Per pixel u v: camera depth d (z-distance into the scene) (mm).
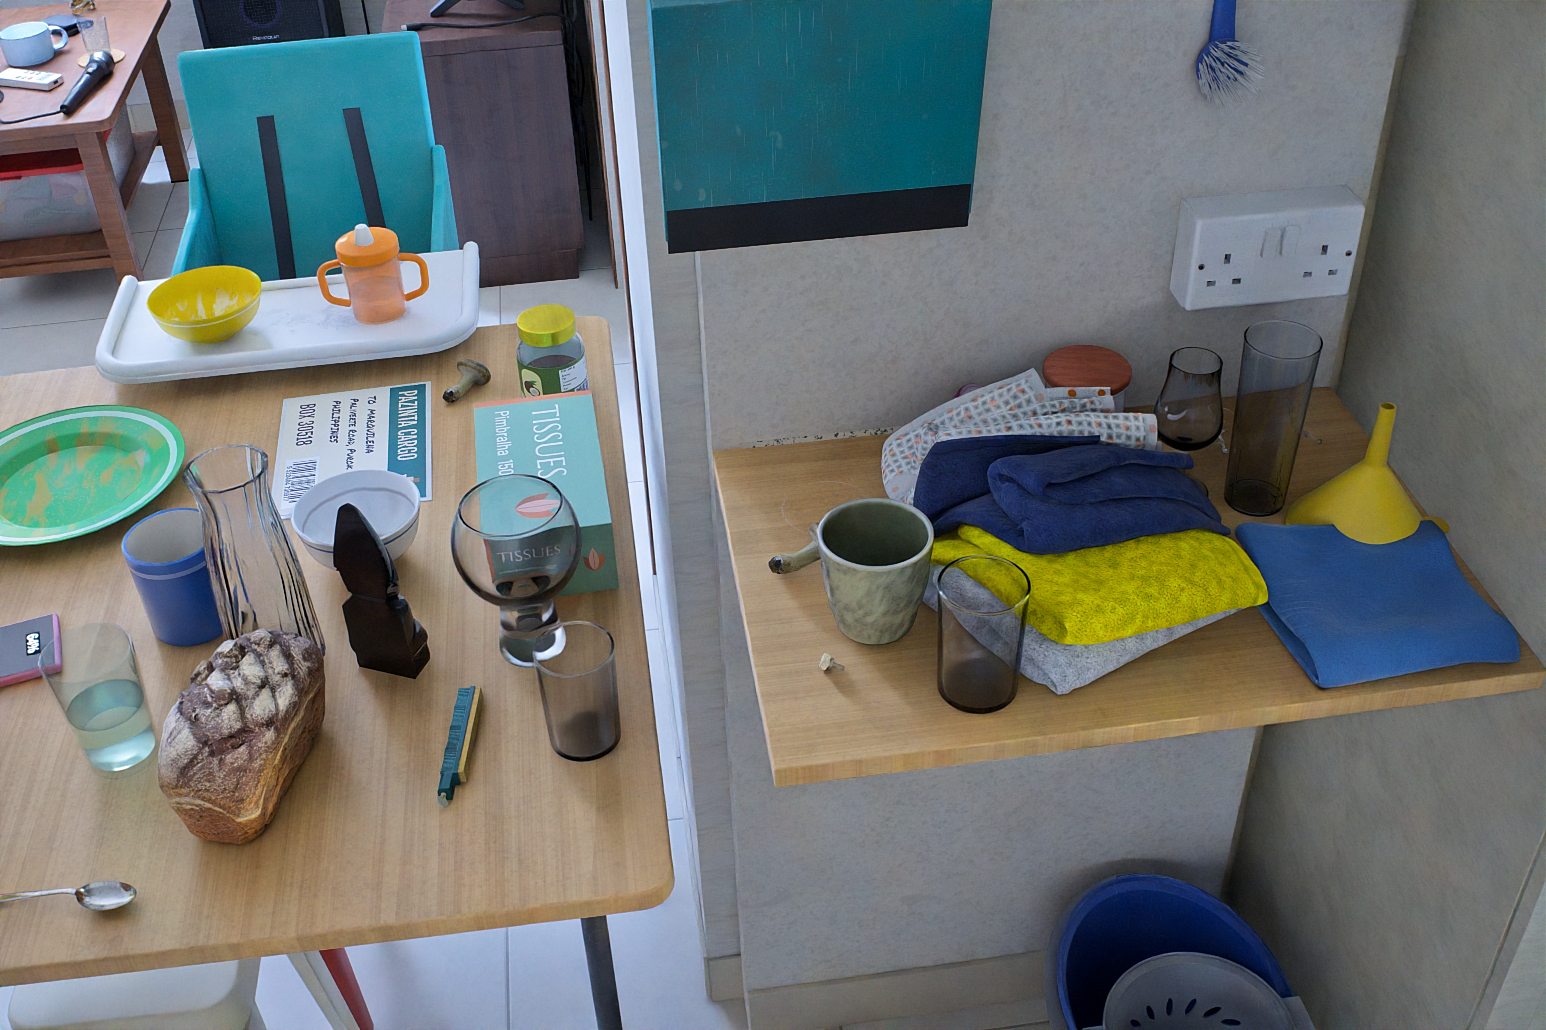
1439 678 1146
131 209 3796
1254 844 1871
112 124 3152
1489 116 1216
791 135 1201
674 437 1464
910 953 1874
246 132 2047
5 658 1382
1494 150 1215
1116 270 1354
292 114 2044
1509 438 1240
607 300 3360
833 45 1149
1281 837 1786
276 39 3754
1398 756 1484
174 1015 1438
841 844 1742
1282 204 1307
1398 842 1501
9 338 3325
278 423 1682
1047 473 1159
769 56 1149
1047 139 1273
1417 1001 1492
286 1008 1971
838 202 1252
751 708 1601
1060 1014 1671
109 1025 1433
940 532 1227
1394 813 1503
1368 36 1256
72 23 3513
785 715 1140
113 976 1471
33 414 1714
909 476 1327
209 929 1152
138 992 1456
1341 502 1244
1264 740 1808
